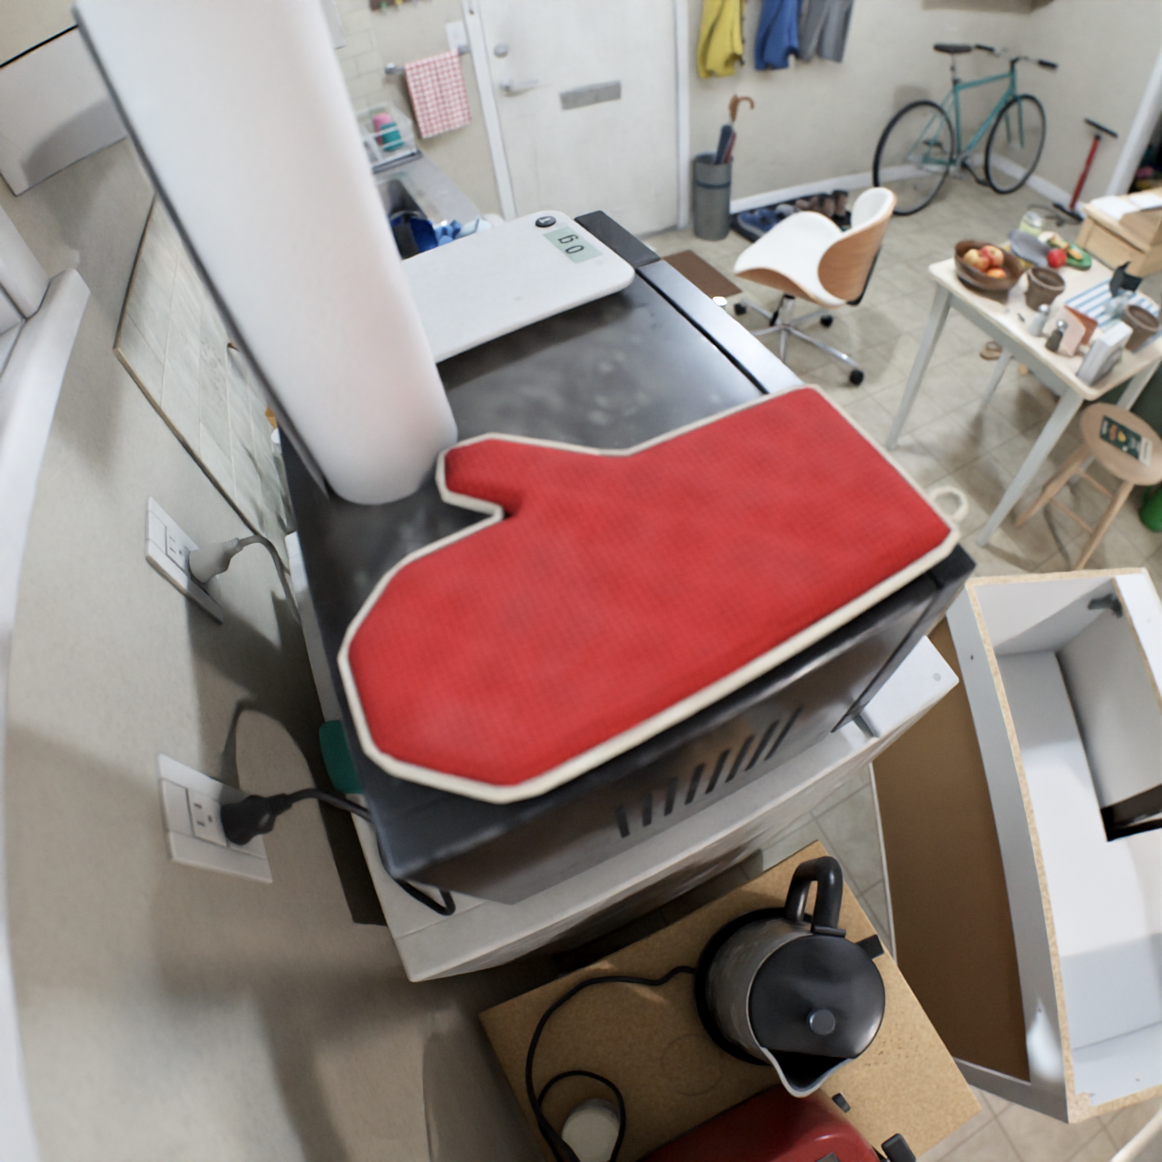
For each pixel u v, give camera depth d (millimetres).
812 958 434
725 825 472
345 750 527
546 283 430
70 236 435
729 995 481
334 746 533
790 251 2133
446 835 246
